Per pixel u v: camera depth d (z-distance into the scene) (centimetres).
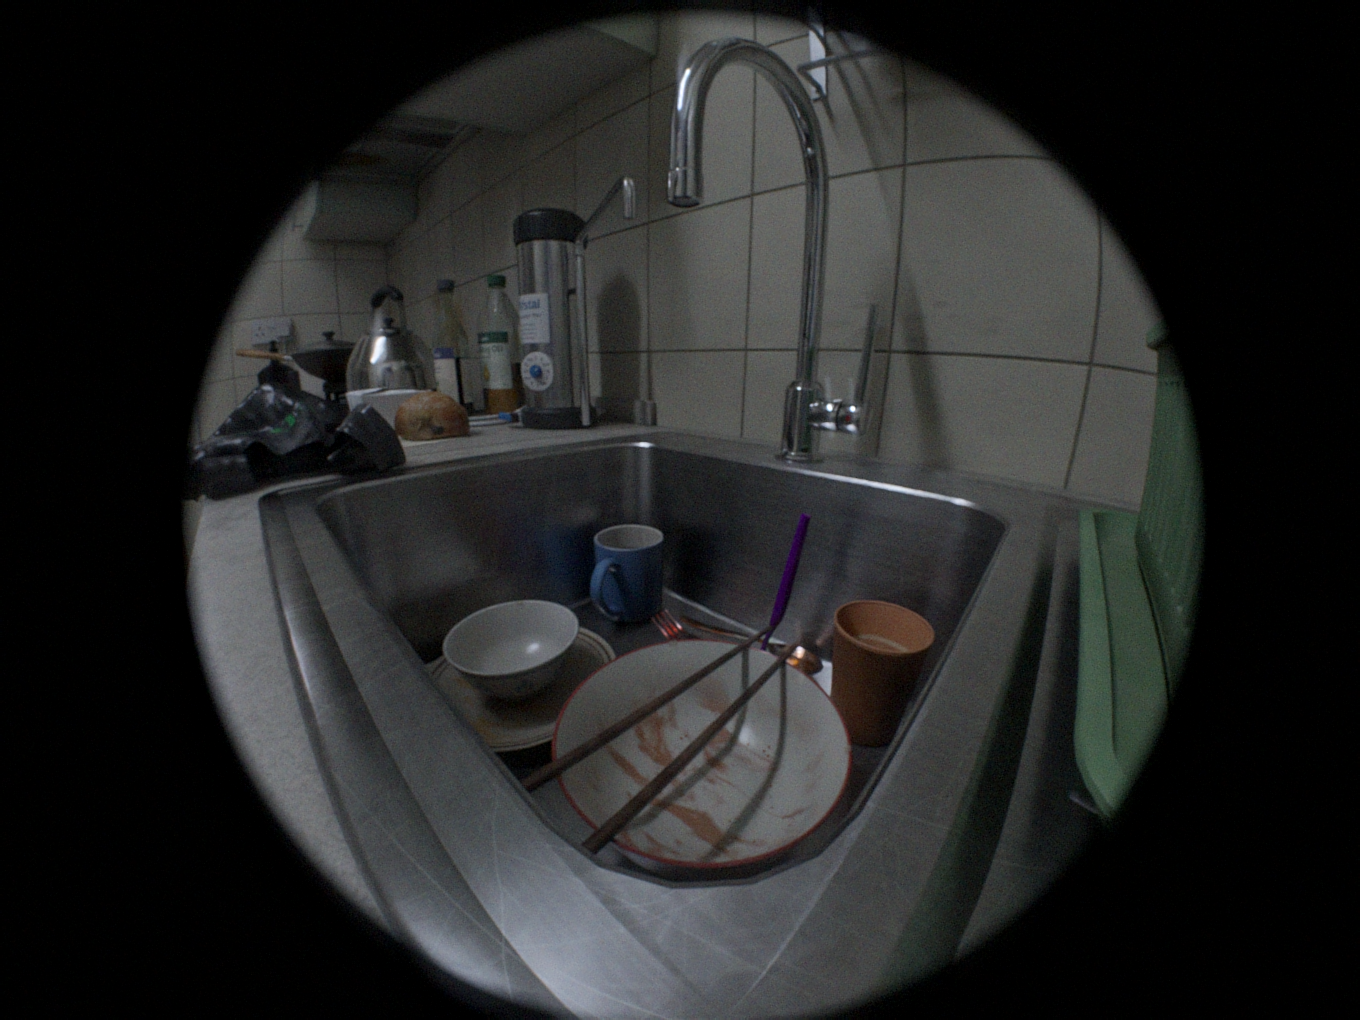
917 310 45.7
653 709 27.3
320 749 10.2
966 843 8.6
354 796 9.0
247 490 34.8
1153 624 16.4
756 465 46.7
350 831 8.2
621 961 6.5
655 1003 5.9
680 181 27.1
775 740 31.6
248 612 16.5
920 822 9.1
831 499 41.8
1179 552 13.3
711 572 53.7
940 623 36.5
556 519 51.7
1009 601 18.7
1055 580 22.1
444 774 10.1
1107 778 7.7
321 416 49.3
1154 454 20.0
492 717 36.0
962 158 38.5
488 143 91.8
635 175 66.3
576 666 42.9
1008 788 10.3
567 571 54.1
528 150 82.6
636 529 55.7
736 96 51.9
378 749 10.5
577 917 7.3
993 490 37.6
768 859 19.4
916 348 46.8
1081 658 12.1
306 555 21.8
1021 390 41.1
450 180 107.4
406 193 121.4
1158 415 20.1
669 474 55.5
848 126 44.5
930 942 6.7
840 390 53.8
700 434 66.9
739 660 34.5
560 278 62.6
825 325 53.0
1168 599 13.6
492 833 8.7
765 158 52.0
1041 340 38.8
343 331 150.4
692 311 65.7
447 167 107.4
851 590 42.1
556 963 6.4
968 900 7.7
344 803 8.8
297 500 31.2
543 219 59.0
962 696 13.1
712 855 24.4
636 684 33.3
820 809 23.0
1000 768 10.7
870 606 37.5
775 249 54.6
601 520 56.6
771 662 33.3
